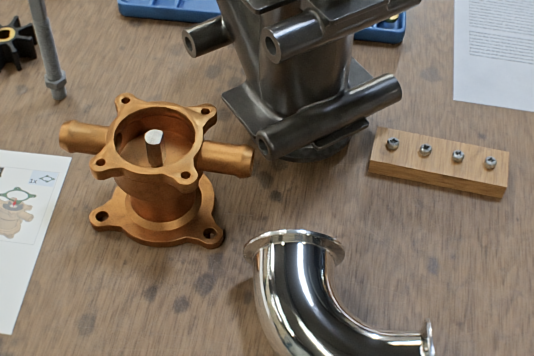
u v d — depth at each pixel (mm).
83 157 576
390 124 604
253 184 564
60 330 486
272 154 523
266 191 560
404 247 532
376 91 551
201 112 510
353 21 470
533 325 495
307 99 538
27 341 480
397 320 496
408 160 563
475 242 536
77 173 566
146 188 485
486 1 704
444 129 602
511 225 545
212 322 493
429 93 626
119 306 498
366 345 428
